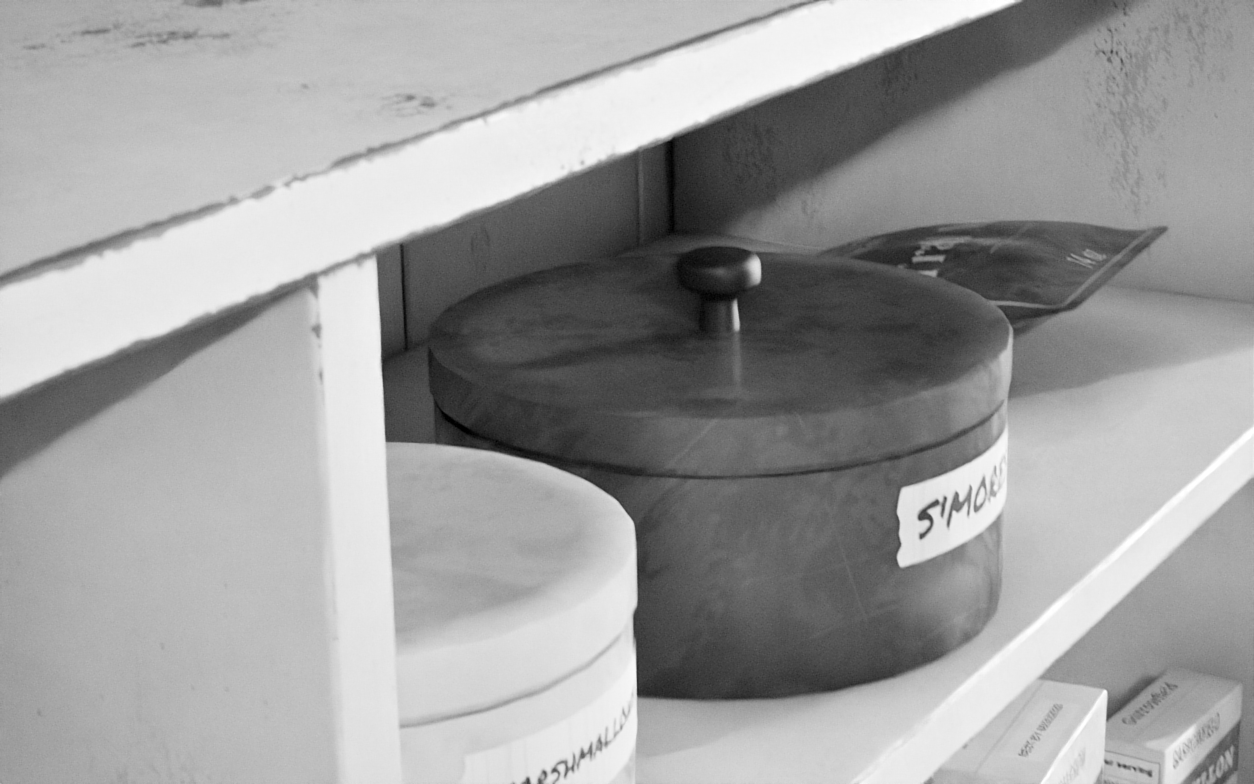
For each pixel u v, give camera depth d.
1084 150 1.201
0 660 0.558
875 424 0.775
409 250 1.139
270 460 0.504
